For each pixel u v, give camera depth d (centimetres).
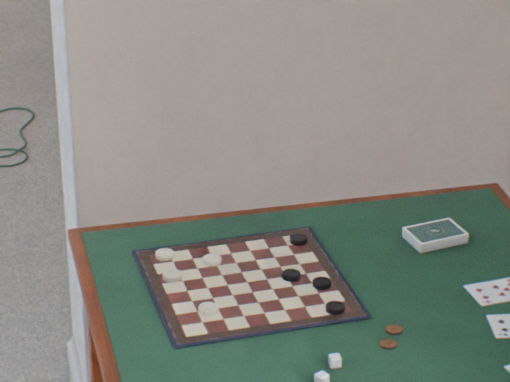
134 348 211.0
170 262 232.8
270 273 229.6
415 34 275.5
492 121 287.7
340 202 252.4
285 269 229.2
